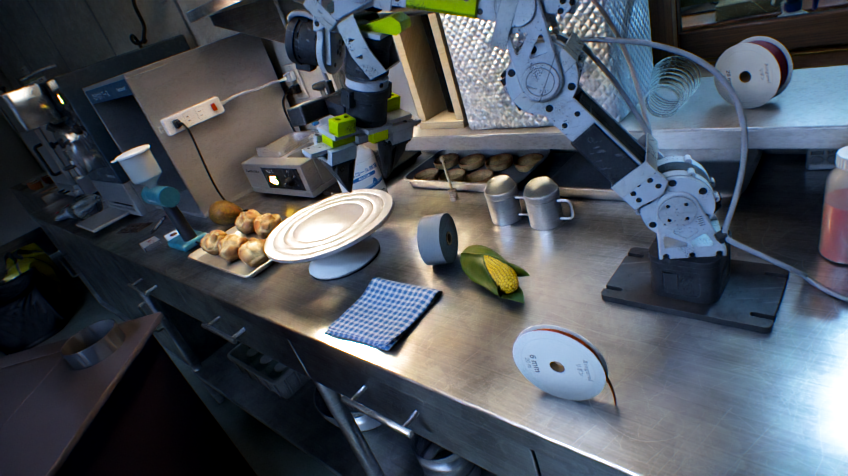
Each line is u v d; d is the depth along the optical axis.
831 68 0.797
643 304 0.671
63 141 1.888
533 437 0.566
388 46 0.630
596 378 0.540
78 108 1.722
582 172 1.082
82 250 2.332
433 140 1.117
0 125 4.458
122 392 1.171
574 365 0.546
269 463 1.762
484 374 0.659
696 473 0.469
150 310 2.049
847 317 0.566
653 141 0.622
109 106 1.718
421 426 0.816
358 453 1.176
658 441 0.507
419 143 1.151
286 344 1.028
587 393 0.561
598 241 0.844
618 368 0.602
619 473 0.499
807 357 0.538
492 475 1.249
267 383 1.758
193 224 1.578
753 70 0.724
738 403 0.517
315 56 0.639
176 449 1.294
